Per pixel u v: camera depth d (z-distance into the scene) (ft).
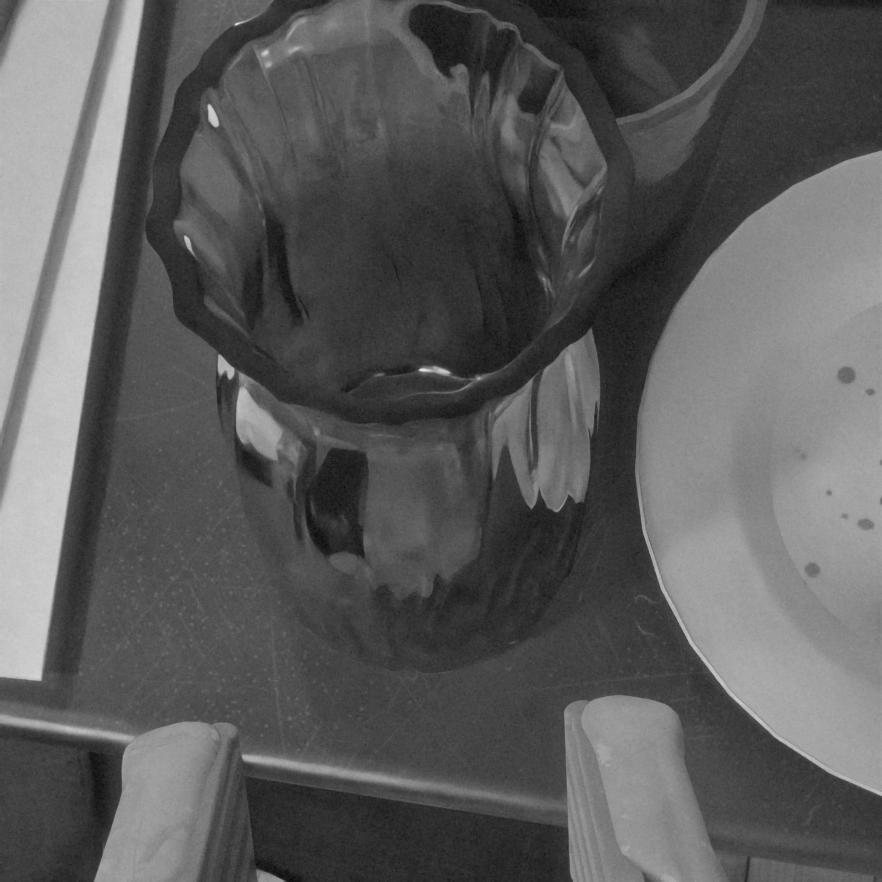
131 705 1.419
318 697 1.416
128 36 1.496
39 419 1.426
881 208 1.438
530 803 1.401
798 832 1.387
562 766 1.400
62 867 2.252
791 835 1.387
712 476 1.396
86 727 1.421
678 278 1.483
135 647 1.429
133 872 0.586
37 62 1.470
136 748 0.658
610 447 1.454
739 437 1.408
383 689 1.416
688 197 1.390
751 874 3.753
